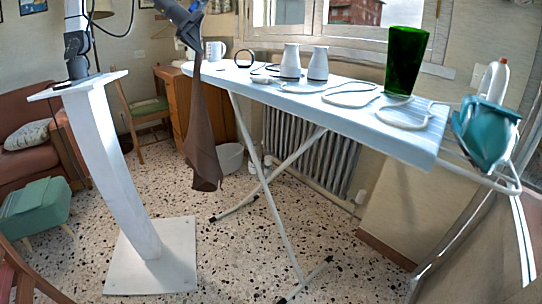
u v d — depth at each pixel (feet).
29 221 1.958
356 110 0.931
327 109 0.919
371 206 2.912
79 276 2.107
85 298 1.843
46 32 3.429
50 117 3.740
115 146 1.945
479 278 0.951
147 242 2.464
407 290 2.234
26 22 2.905
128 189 2.142
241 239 3.265
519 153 1.121
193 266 2.679
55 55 3.859
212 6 4.067
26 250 2.102
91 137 1.616
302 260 2.910
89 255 2.490
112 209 2.057
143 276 2.384
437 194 2.033
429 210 2.150
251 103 4.769
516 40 0.975
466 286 1.063
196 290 2.339
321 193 4.385
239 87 1.395
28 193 2.230
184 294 2.287
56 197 2.393
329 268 2.756
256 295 2.379
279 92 1.176
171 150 5.861
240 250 3.062
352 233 3.360
